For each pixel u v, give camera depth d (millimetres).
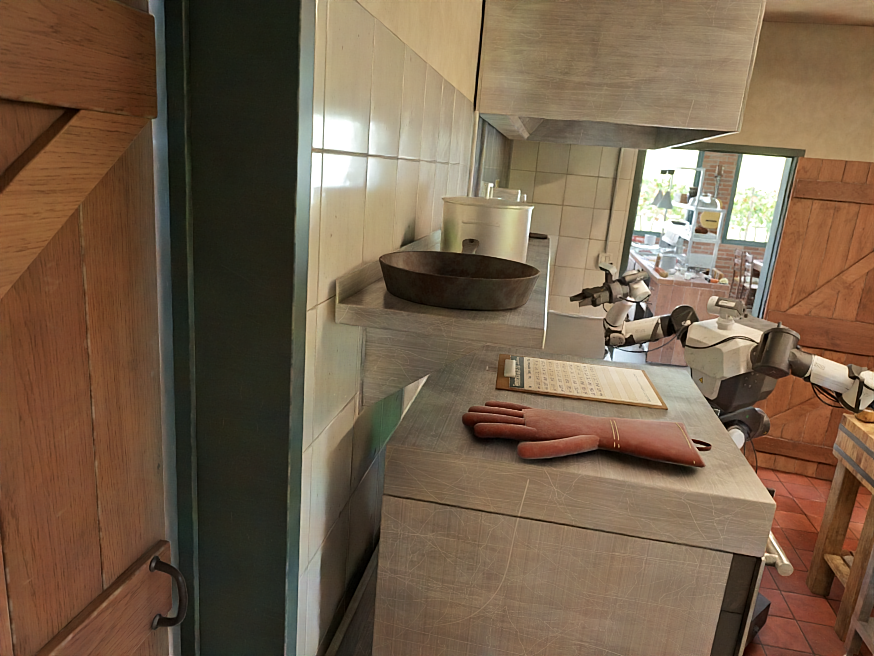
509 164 3834
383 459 1386
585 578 916
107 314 698
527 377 1252
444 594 964
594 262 4206
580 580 918
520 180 4164
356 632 1205
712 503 855
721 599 886
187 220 750
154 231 763
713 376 2271
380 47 984
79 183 611
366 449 1220
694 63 1958
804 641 2647
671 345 6417
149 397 795
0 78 509
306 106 727
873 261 3786
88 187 623
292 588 889
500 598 948
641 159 4003
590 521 893
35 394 610
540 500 899
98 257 673
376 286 1029
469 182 2098
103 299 689
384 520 952
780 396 4129
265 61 700
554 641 950
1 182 534
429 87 1379
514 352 1434
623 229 4124
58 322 628
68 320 641
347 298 925
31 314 593
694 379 2380
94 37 604
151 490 826
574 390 1200
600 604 921
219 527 862
